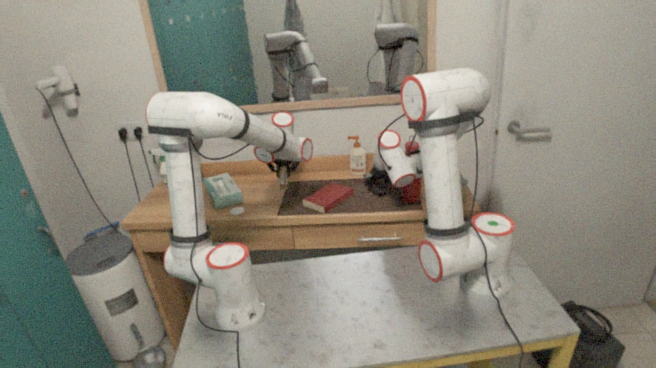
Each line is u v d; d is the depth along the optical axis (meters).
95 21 1.647
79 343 1.583
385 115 1.735
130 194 2.028
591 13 1.359
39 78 1.782
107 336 1.874
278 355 1.004
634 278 1.879
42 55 1.731
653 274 1.907
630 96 1.482
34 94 1.820
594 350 1.430
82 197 2.064
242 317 1.079
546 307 1.049
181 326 1.963
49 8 1.633
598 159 1.608
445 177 0.970
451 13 1.528
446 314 1.073
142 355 1.953
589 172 1.636
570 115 1.532
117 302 1.811
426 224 1.089
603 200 1.692
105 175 1.990
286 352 1.011
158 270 1.780
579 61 1.437
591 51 1.418
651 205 1.692
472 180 1.838
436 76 0.925
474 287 1.112
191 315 1.162
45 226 1.451
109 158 1.944
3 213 1.262
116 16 1.632
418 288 1.179
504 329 1.001
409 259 1.308
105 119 1.850
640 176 1.632
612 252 1.813
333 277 1.264
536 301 1.074
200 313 1.167
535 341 0.965
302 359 0.986
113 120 1.849
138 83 1.758
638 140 1.560
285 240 1.564
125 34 1.664
